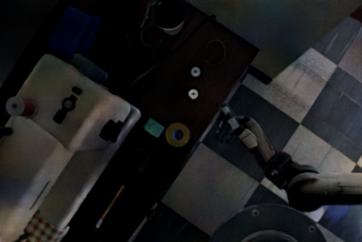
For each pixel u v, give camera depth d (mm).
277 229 1561
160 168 905
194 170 1637
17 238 688
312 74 1624
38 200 667
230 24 1239
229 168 1629
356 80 1611
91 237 909
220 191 1627
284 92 1628
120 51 922
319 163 1607
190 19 915
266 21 1020
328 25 808
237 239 1569
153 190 904
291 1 820
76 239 910
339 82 1615
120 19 925
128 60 920
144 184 906
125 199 907
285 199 1610
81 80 629
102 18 928
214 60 908
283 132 1621
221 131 811
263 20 1027
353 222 1588
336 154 1604
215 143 1636
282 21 951
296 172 751
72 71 634
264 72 1514
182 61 912
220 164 1632
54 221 836
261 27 1085
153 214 963
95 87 631
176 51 914
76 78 629
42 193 664
